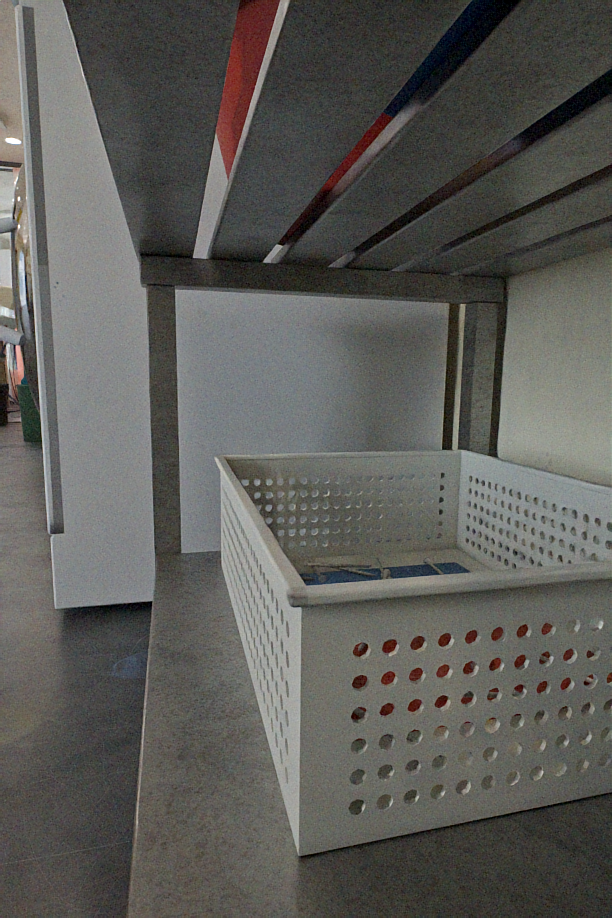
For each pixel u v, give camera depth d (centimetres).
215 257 58.1
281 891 21.5
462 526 63.2
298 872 22.4
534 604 24.0
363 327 75.6
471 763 24.5
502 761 24.9
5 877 35.1
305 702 22.0
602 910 20.9
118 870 35.7
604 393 53.4
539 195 37.3
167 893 21.4
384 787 23.5
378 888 21.7
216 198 68.5
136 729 49.9
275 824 24.7
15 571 89.5
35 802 41.3
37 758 46.0
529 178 34.2
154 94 24.6
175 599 49.5
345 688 22.3
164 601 49.0
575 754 25.9
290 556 59.8
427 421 80.2
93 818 39.9
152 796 26.3
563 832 24.5
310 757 22.4
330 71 22.5
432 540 63.8
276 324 72.7
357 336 75.6
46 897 33.8
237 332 71.6
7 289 363.4
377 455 60.4
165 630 43.4
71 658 62.3
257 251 55.0
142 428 70.5
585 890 21.7
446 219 43.2
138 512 72.1
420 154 30.8
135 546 72.6
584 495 44.2
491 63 21.8
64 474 69.1
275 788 26.9
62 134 63.4
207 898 21.2
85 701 54.1
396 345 77.2
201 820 24.9
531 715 24.9
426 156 31.0
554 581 23.3
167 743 30.1
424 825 24.4
